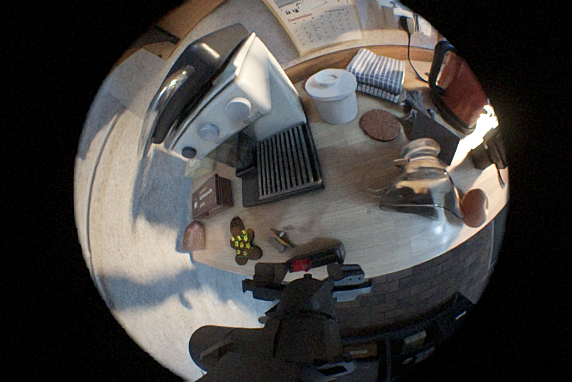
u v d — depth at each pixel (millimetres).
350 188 242
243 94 82
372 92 226
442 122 146
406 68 190
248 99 88
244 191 322
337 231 238
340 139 268
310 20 141
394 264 173
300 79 350
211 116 94
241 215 354
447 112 123
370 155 233
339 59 265
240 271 324
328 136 281
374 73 181
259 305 808
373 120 230
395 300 660
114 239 143
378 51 199
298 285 113
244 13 103
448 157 135
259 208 329
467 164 106
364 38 172
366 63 193
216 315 466
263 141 302
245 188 322
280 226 294
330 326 56
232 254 348
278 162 287
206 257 411
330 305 84
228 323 498
